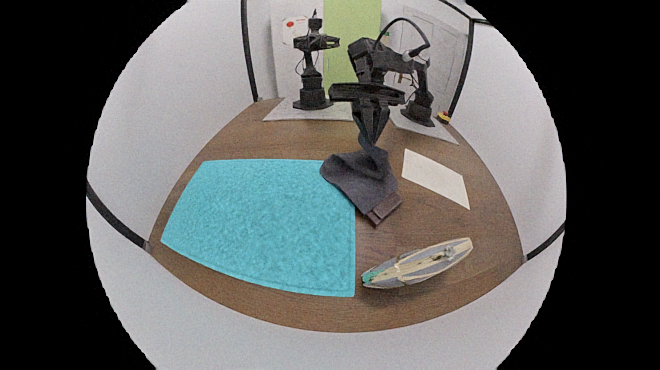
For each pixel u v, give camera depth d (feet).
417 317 0.521
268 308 0.577
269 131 1.575
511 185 0.891
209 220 0.848
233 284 0.631
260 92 5.101
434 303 0.552
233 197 0.974
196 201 0.944
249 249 0.754
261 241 0.788
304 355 0.259
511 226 0.761
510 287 0.242
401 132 1.635
